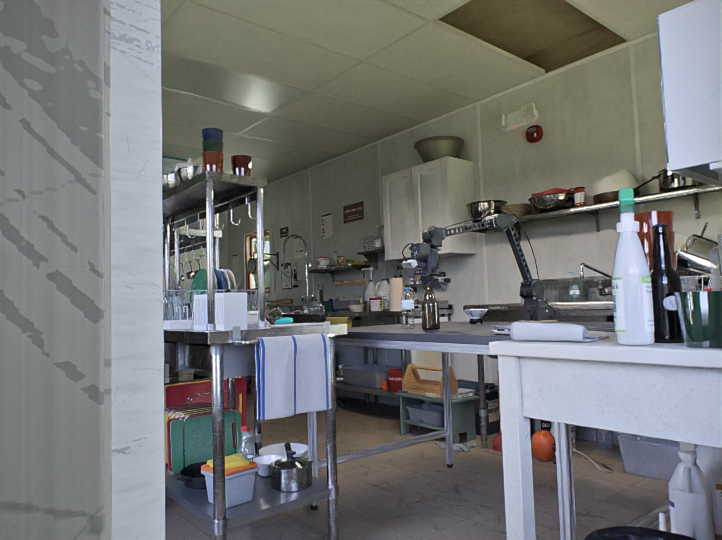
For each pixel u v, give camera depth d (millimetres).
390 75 3808
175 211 2487
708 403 878
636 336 975
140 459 199
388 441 3712
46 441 66
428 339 1898
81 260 70
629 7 3015
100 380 70
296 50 3394
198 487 2084
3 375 63
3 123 65
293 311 6271
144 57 210
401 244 4555
